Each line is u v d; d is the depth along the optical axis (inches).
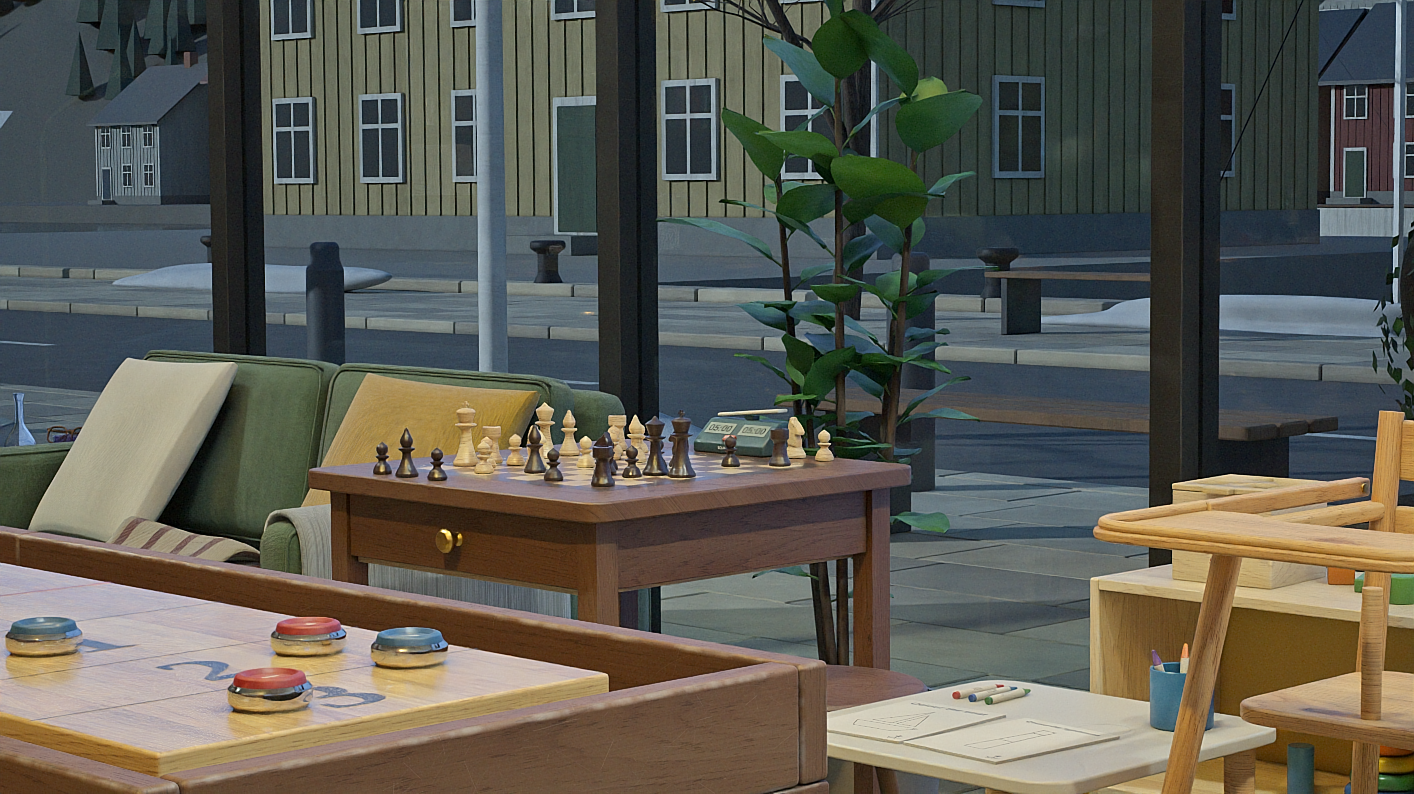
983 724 128.34
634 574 142.31
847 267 168.82
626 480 148.40
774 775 70.23
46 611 83.66
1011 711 131.45
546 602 182.87
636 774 66.75
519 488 144.95
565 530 141.66
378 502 152.92
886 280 171.22
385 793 61.25
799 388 171.76
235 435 212.53
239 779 58.43
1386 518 124.31
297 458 207.24
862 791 156.51
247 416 211.51
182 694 69.80
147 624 81.03
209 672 72.94
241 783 58.46
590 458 155.28
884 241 167.43
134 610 83.73
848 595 170.50
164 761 62.65
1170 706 126.20
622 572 141.70
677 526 144.35
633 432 158.02
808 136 162.94
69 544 96.24
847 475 151.24
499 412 187.27
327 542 169.97
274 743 64.81
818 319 170.00
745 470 153.16
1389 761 135.40
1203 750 122.78
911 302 166.76
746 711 69.38
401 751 61.52
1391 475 124.23
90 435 216.31
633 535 142.12
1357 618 131.79
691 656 73.69
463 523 147.63
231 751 63.95
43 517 216.30
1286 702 116.86
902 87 165.55
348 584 85.67
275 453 208.60
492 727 63.43
